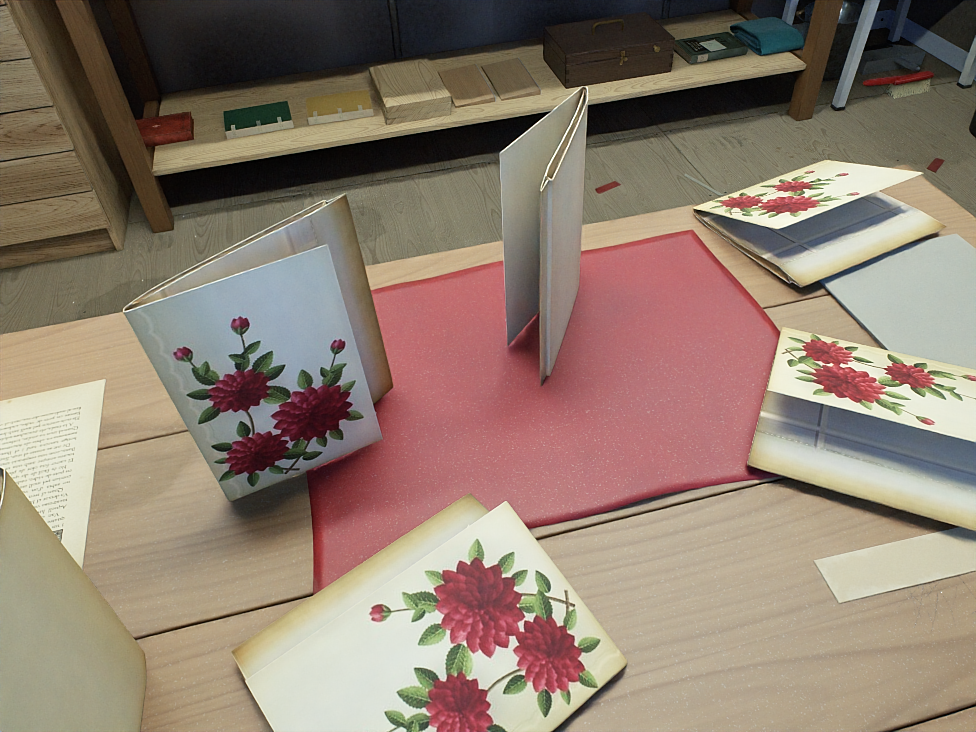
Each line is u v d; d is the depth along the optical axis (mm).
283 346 410
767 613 398
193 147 2262
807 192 631
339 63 2668
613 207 2273
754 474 461
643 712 365
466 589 380
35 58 1844
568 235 497
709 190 2315
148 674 390
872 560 416
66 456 495
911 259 595
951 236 614
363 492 464
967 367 511
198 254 2200
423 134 2648
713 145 2505
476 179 2421
